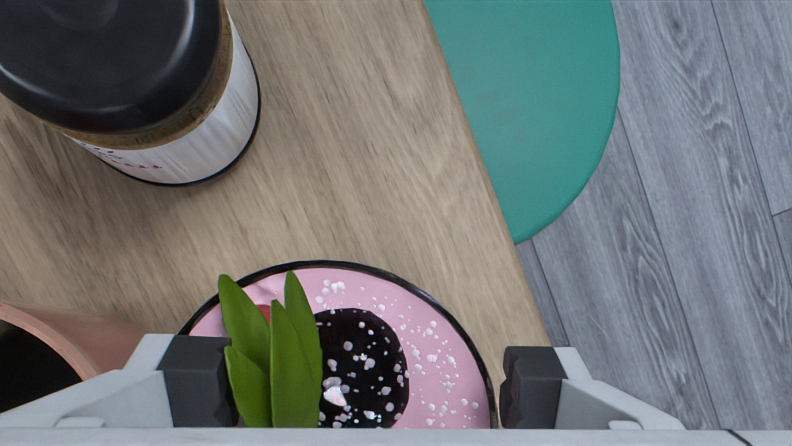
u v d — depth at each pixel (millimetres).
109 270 263
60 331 185
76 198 257
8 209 253
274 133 269
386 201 282
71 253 260
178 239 267
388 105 277
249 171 269
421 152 282
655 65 1034
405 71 276
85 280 262
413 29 274
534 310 303
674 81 1044
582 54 571
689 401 1129
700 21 1039
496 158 568
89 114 184
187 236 267
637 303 1084
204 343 126
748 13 1054
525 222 582
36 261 257
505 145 568
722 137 1074
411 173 283
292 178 273
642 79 1032
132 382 111
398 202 283
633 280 1076
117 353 211
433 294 292
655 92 1040
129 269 265
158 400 117
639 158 1049
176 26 184
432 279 291
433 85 279
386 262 286
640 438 100
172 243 267
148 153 215
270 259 275
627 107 1034
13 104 248
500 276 297
